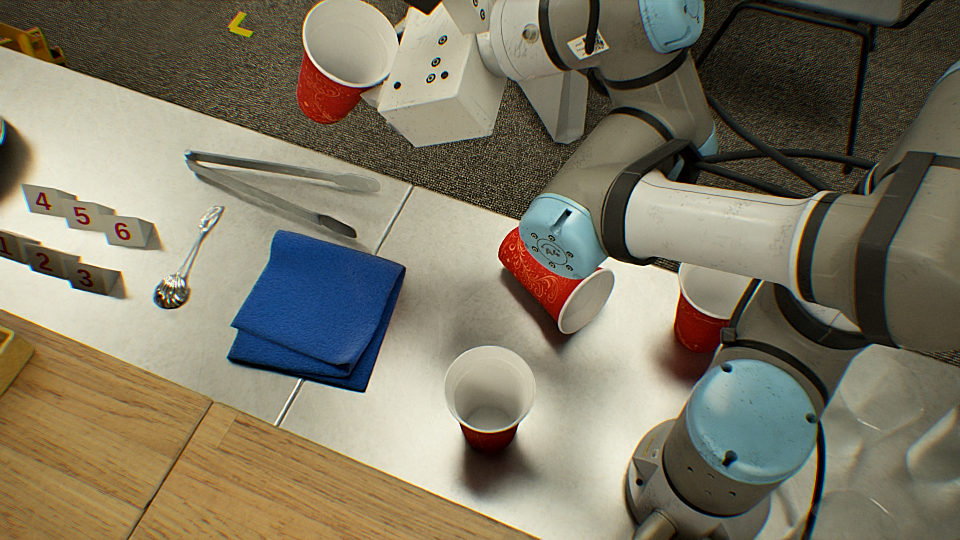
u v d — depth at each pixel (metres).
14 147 0.972
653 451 0.697
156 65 2.277
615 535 0.725
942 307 0.372
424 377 0.807
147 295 0.863
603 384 0.799
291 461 0.614
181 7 2.396
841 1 1.703
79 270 0.850
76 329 0.844
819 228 0.414
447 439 0.774
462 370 0.711
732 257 0.457
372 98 0.646
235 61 2.278
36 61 1.045
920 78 2.182
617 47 0.531
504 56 0.574
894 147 0.471
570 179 0.530
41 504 0.602
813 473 0.749
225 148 0.963
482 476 0.755
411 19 0.638
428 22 0.622
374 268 0.846
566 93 1.942
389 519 0.590
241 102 2.199
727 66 2.222
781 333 0.608
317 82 0.659
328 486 0.603
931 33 2.266
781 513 0.731
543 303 0.806
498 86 0.609
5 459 0.620
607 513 0.735
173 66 2.274
